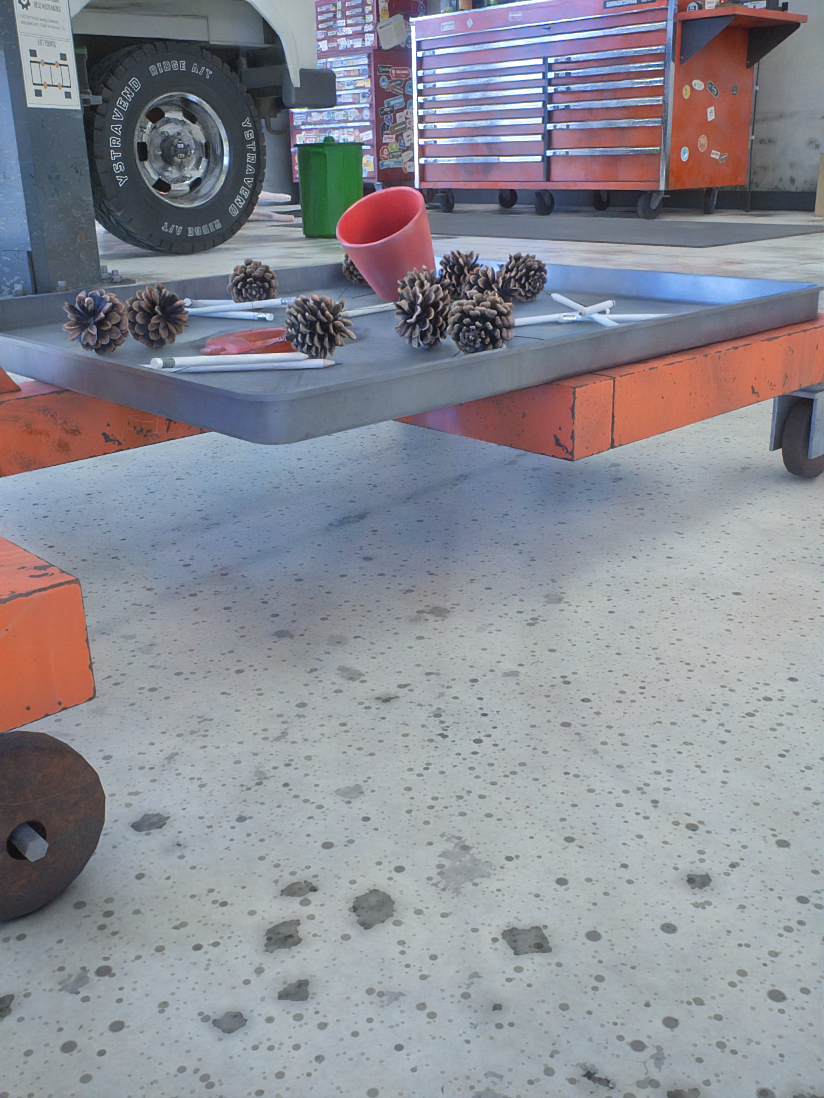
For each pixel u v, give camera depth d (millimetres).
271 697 729
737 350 965
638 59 5196
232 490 1184
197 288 1295
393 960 488
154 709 717
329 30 7311
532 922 510
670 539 1002
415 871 549
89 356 792
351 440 1378
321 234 4715
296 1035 448
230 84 4041
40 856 500
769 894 525
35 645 460
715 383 953
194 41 4223
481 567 947
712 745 657
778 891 527
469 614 851
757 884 532
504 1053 436
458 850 564
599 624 828
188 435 942
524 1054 435
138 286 1241
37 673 464
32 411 840
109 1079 428
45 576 470
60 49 2825
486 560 963
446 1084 422
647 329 898
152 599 896
